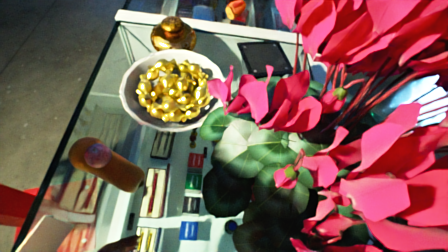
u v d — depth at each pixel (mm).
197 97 399
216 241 726
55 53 1706
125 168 349
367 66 193
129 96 410
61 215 1091
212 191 262
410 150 104
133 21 599
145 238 685
